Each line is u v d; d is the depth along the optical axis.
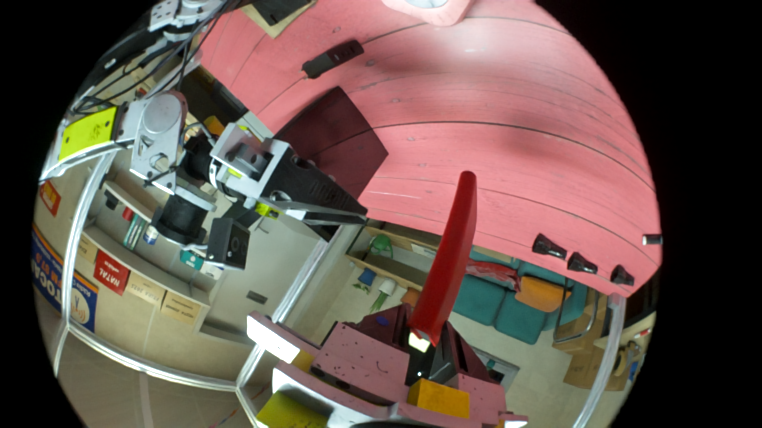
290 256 1.990
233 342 1.557
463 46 0.114
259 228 1.600
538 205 0.252
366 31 0.155
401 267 2.208
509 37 0.056
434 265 0.125
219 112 0.939
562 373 0.734
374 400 0.070
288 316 2.156
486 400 0.069
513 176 0.252
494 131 0.209
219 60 0.272
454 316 1.656
